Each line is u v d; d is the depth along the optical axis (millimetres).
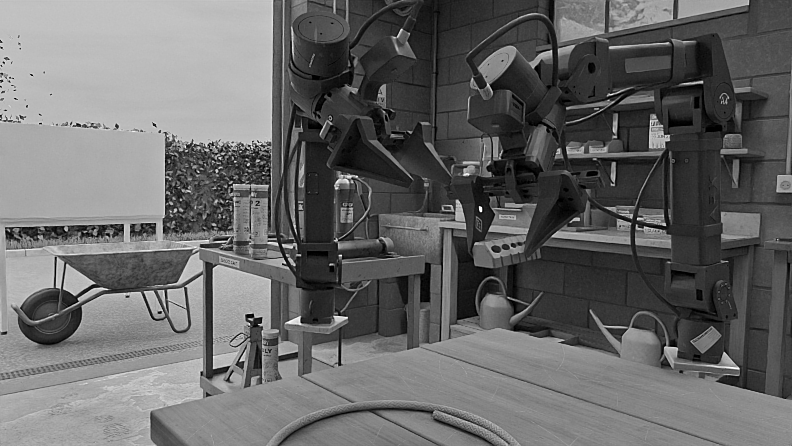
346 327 3890
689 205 785
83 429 2382
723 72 748
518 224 2994
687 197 787
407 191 4194
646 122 3058
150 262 3765
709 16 2789
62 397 2727
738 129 2708
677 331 853
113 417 2512
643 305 3095
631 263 3141
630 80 680
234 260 1931
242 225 2016
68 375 3031
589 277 3336
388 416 627
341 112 620
